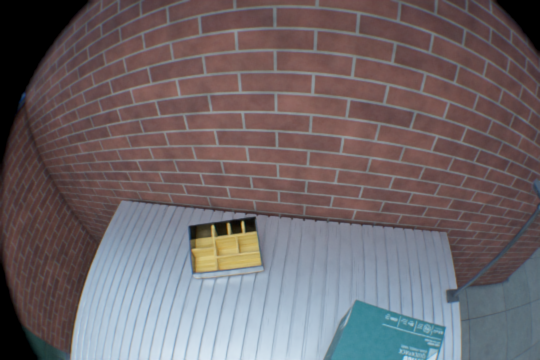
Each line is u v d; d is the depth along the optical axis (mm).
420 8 400
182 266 906
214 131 855
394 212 1093
